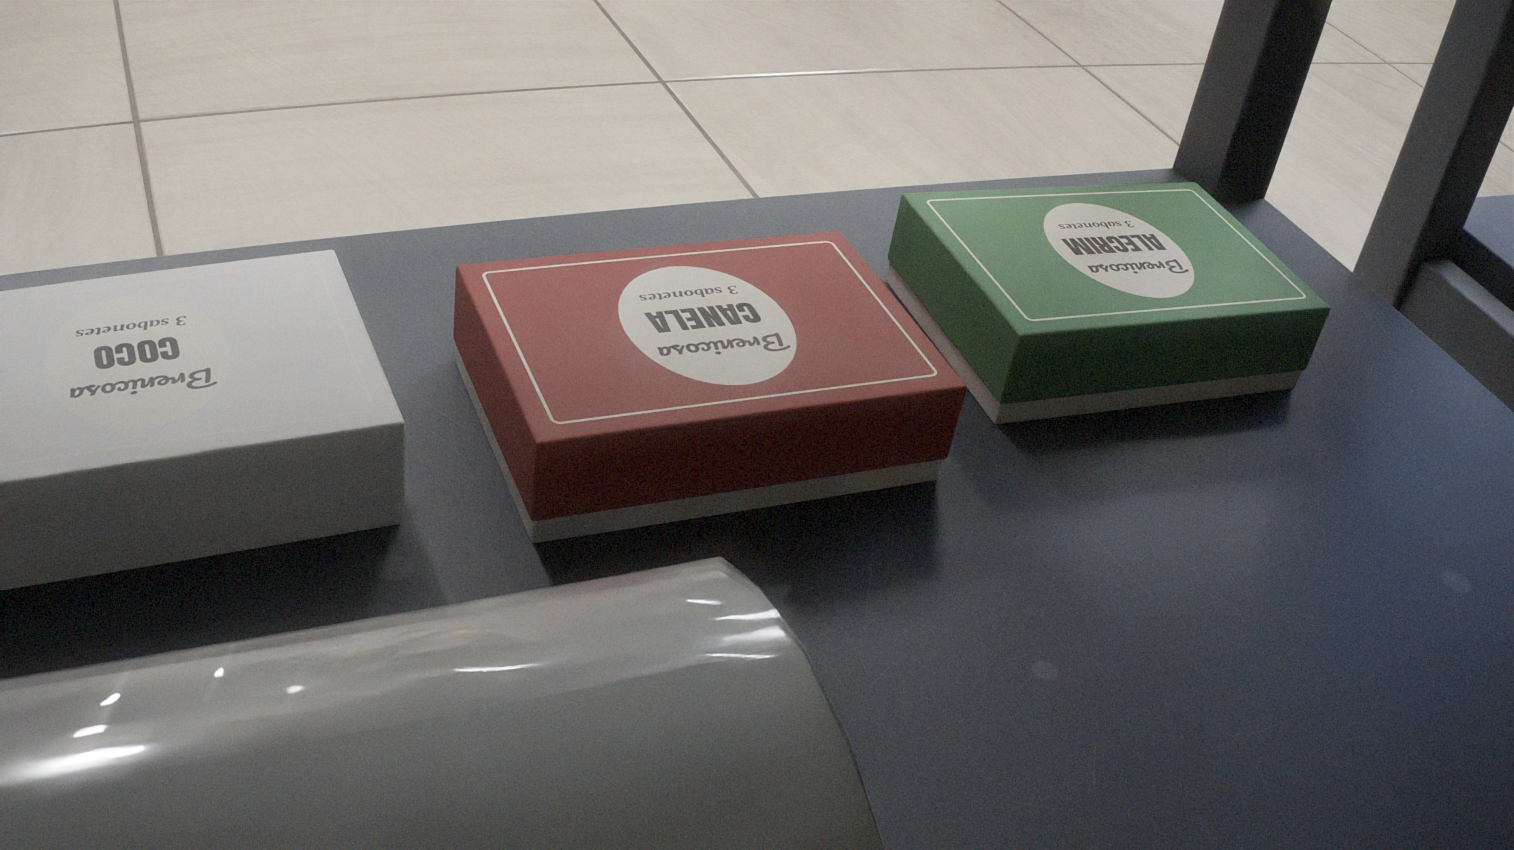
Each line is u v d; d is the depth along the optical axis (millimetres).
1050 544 564
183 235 1046
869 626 516
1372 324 735
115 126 1157
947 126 1356
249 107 1208
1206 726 499
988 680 503
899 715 485
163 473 466
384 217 1100
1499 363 845
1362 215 1352
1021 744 482
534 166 1190
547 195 1157
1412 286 899
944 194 673
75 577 476
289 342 519
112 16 1317
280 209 1090
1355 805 478
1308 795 480
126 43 1276
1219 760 488
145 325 515
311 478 492
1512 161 1531
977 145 1334
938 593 534
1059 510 581
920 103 1387
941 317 648
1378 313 745
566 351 538
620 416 513
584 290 571
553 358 534
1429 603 567
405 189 1135
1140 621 537
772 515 555
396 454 501
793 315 577
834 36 1484
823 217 734
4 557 458
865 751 471
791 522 553
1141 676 514
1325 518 601
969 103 1404
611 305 565
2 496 445
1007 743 482
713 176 1217
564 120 1260
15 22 1287
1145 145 1392
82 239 1025
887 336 575
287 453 482
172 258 630
